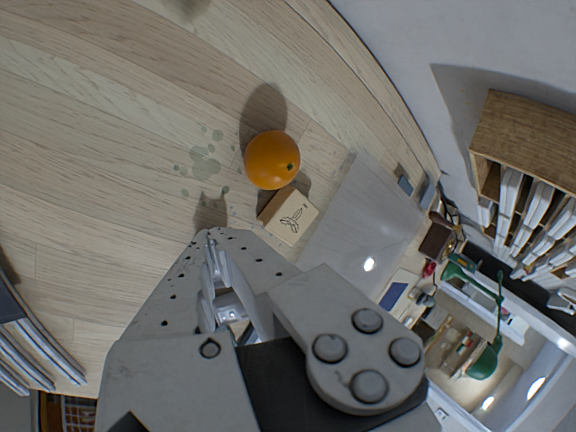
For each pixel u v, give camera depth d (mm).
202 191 210
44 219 136
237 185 227
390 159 340
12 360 120
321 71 219
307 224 264
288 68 201
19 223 122
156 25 128
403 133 333
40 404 679
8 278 123
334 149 273
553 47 77
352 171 304
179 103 167
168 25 133
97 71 121
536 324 792
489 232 407
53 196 136
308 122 238
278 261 76
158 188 187
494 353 490
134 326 51
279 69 197
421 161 396
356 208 341
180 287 67
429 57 204
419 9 148
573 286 348
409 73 255
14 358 122
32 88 95
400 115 312
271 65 192
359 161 304
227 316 267
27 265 135
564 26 53
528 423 743
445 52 180
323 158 269
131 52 129
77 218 154
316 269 58
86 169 146
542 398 759
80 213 155
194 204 211
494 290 829
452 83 218
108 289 192
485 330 2589
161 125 167
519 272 478
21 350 138
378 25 202
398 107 303
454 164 419
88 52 110
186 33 143
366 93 262
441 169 490
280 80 203
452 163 422
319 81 223
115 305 202
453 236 532
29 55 81
